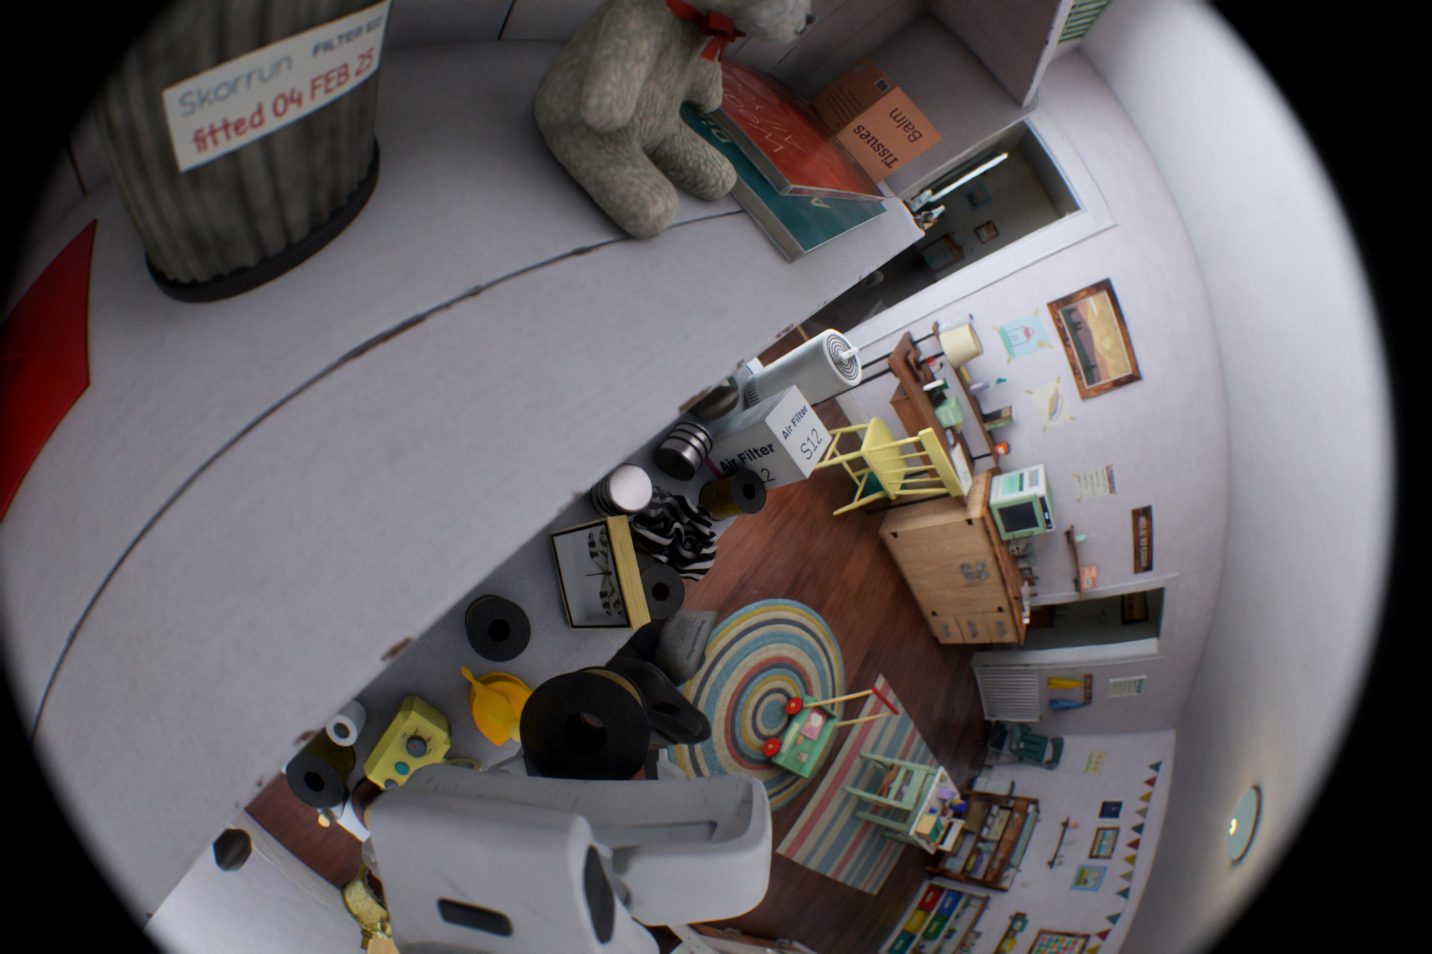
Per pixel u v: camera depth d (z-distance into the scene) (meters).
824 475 2.446
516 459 0.115
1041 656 2.681
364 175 0.088
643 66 0.096
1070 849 1.589
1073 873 1.318
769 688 1.854
